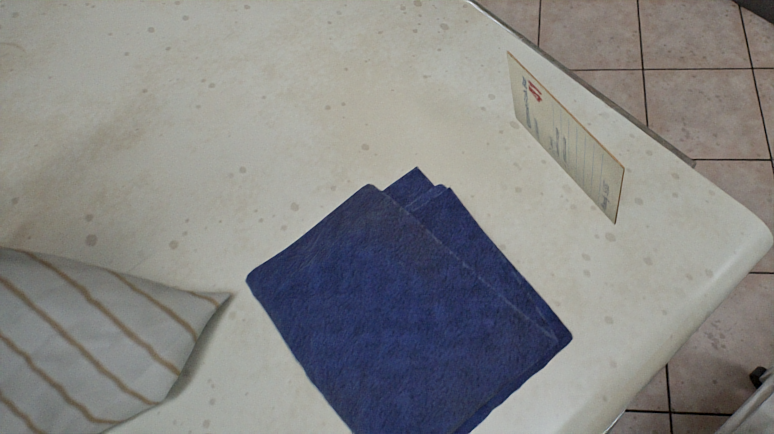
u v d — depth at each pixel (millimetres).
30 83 476
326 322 334
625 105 1552
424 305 335
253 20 497
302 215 391
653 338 332
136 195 409
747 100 1532
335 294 342
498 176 396
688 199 377
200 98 454
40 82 475
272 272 356
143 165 423
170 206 402
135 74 473
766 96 1535
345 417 306
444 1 493
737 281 359
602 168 334
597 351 330
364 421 300
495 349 318
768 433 918
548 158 401
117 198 409
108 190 413
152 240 389
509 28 570
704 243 360
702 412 1141
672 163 392
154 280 373
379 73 454
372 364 318
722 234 362
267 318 354
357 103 440
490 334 323
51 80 476
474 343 321
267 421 322
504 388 316
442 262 348
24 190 418
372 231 363
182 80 465
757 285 1267
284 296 345
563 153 377
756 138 1468
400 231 361
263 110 443
